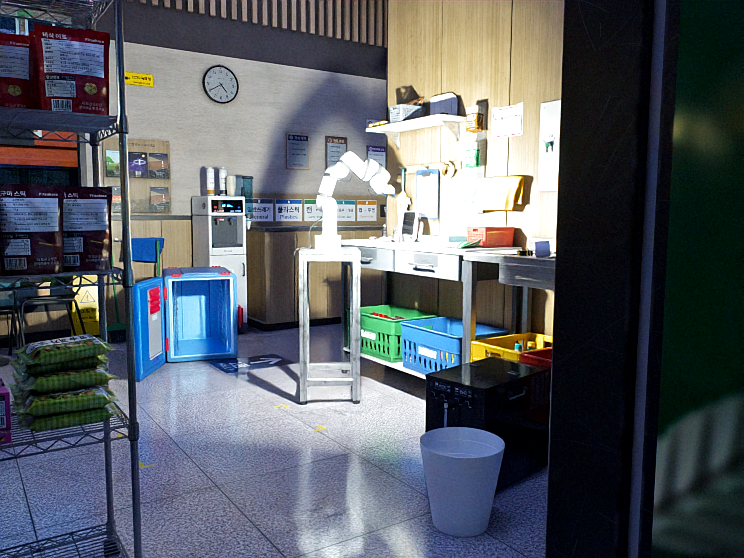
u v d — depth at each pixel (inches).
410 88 153.24
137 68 200.54
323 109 238.65
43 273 56.81
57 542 70.40
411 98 153.13
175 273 167.87
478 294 137.21
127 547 76.37
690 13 10.51
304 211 236.91
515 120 125.45
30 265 55.93
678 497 11.16
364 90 247.93
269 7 223.13
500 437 90.81
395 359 142.03
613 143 11.89
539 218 121.78
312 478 96.37
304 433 115.94
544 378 98.13
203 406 131.74
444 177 140.79
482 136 132.86
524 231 125.16
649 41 11.41
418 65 150.18
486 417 87.95
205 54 212.10
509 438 92.49
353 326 131.85
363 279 232.03
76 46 57.61
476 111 130.17
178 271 178.05
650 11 11.35
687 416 10.94
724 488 10.47
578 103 12.50
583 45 12.32
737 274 10.11
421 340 131.77
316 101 236.71
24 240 55.43
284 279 214.15
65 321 195.52
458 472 76.81
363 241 147.32
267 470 99.28
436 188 145.79
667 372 11.21
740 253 10.05
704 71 10.37
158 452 106.50
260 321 215.69
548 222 119.99
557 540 13.56
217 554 74.89
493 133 130.70
